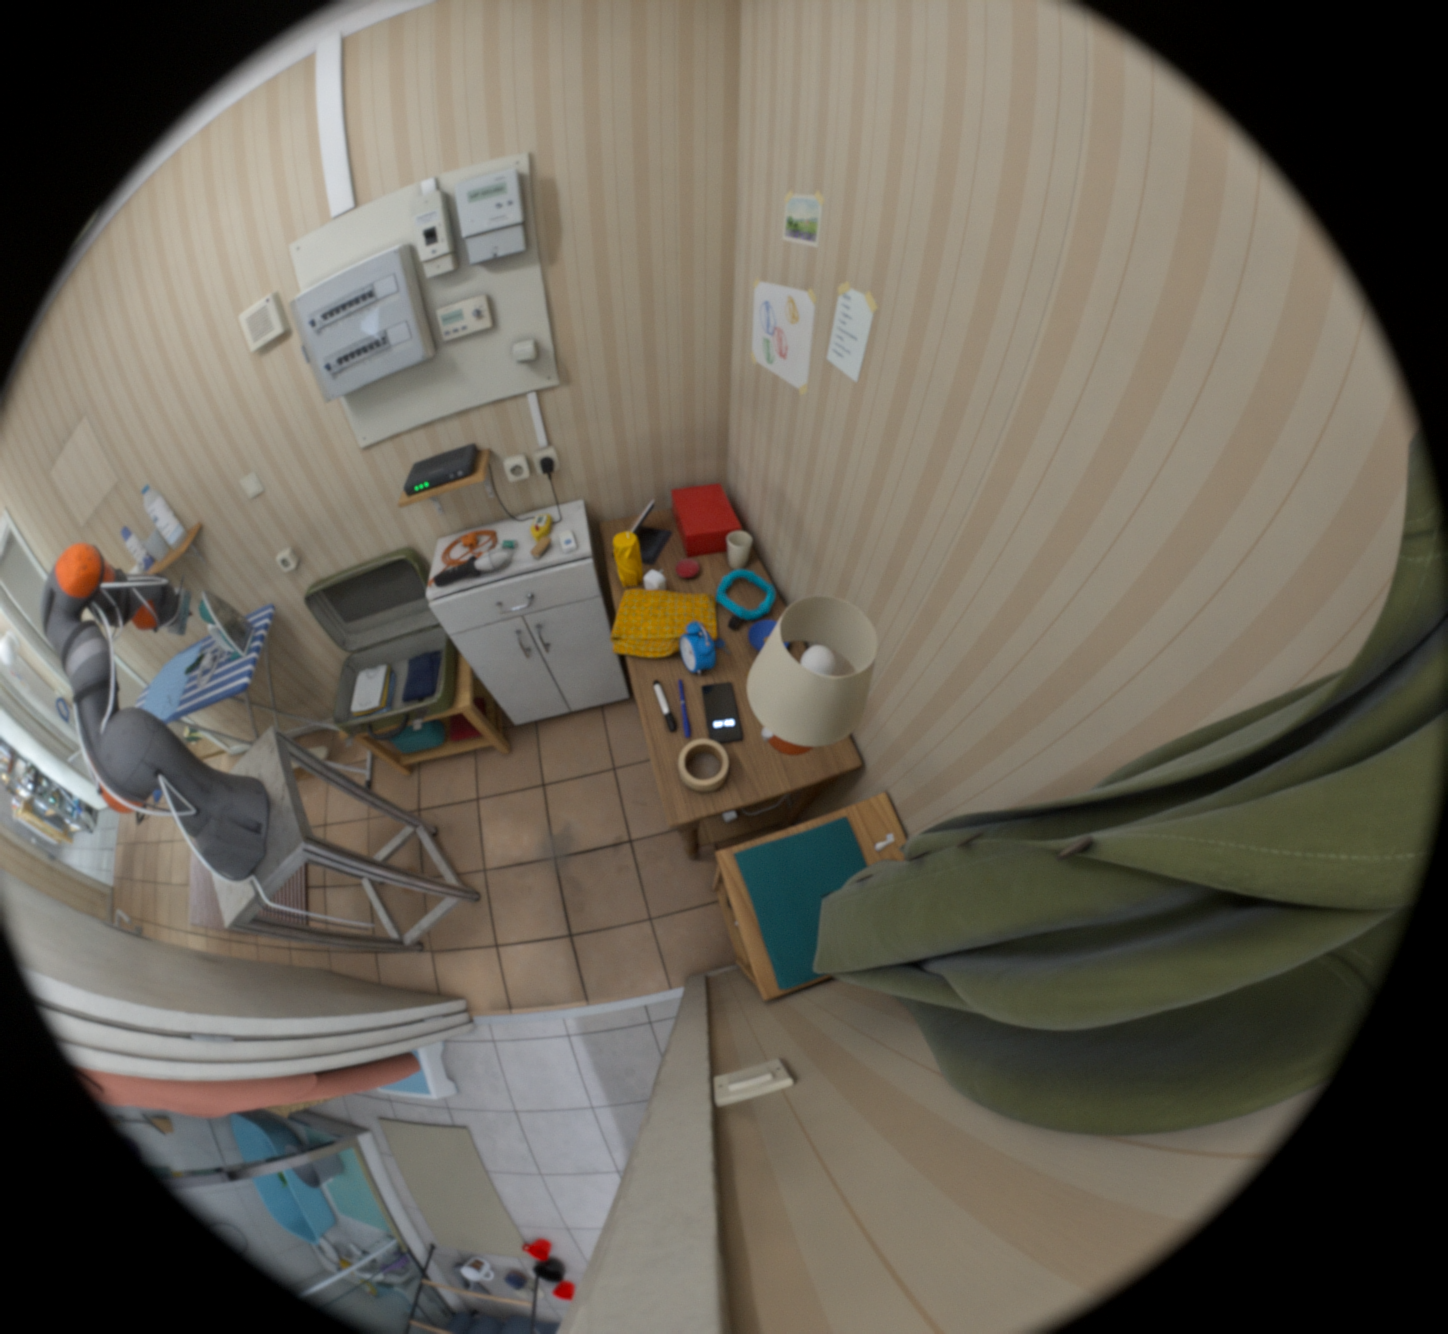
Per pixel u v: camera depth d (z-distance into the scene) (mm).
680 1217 93
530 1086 941
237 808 524
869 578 741
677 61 294
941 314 371
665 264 774
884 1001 409
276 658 1259
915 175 266
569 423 1072
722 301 891
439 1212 452
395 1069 628
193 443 524
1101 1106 54
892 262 395
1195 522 184
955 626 548
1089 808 183
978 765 546
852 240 436
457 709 1312
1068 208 143
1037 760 429
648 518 1356
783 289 671
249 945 981
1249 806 53
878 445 600
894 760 787
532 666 1417
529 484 1185
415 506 1088
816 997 554
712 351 1010
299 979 737
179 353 313
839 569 841
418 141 300
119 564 518
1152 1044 65
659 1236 77
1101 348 207
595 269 741
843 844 750
